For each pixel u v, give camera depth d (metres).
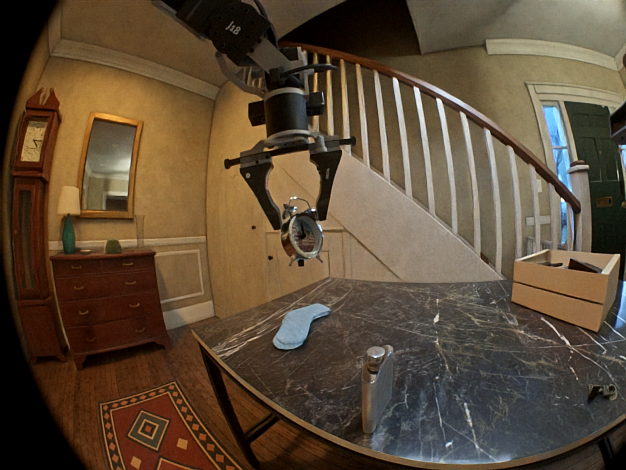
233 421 0.445
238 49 0.168
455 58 1.686
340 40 2.392
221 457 0.409
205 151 2.086
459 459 0.115
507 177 1.504
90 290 0.557
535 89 1.248
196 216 1.974
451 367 0.309
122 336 0.738
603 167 0.842
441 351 0.371
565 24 0.608
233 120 1.847
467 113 0.871
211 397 0.795
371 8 2.154
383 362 0.237
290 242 0.235
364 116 1.166
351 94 2.300
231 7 0.136
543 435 0.073
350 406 0.255
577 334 0.198
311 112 0.301
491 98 1.536
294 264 1.384
